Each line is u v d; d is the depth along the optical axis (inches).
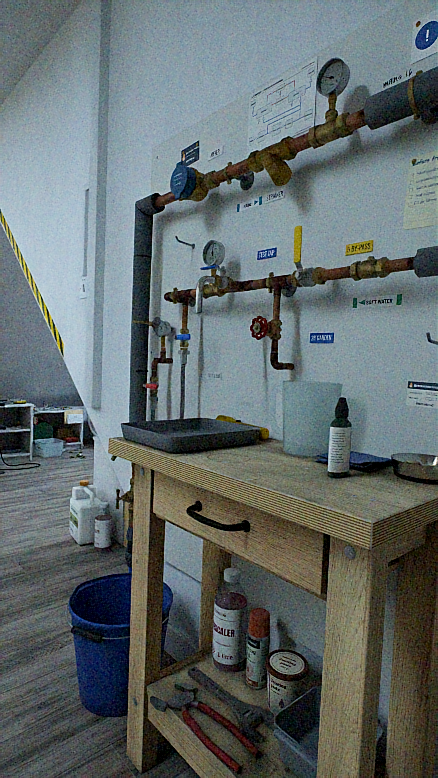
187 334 46.65
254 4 45.49
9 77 95.69
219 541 32.44
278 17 43.18
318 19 39.79
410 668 30.61
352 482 28.11
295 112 40.90
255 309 44.99
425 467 28.19
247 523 30.14
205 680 40.76
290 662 38.44
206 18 51.00
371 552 23.51
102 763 41.70
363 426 36.28
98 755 42.51
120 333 66.17
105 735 44.79
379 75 34.90
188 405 53.26
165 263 56.38
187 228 52.99
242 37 46.80
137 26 61.74
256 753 33.30
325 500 24.12
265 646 40.35
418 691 30.22
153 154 58.06
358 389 36.58
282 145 37.88
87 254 73.81
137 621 40.84
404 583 30.86
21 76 95.17
